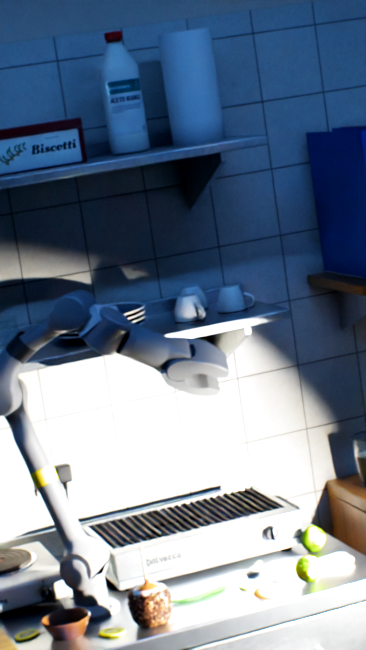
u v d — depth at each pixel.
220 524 3.054
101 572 2.924
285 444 3.453
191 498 3.378
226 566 3.055
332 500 3.480
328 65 3.387
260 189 3.366
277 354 3.422
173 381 2.812
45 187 3.205
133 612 2.763
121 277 3.281
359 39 3.405
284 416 3.444
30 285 3.217
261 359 3.411
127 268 3.284
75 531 2.862
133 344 2.768
